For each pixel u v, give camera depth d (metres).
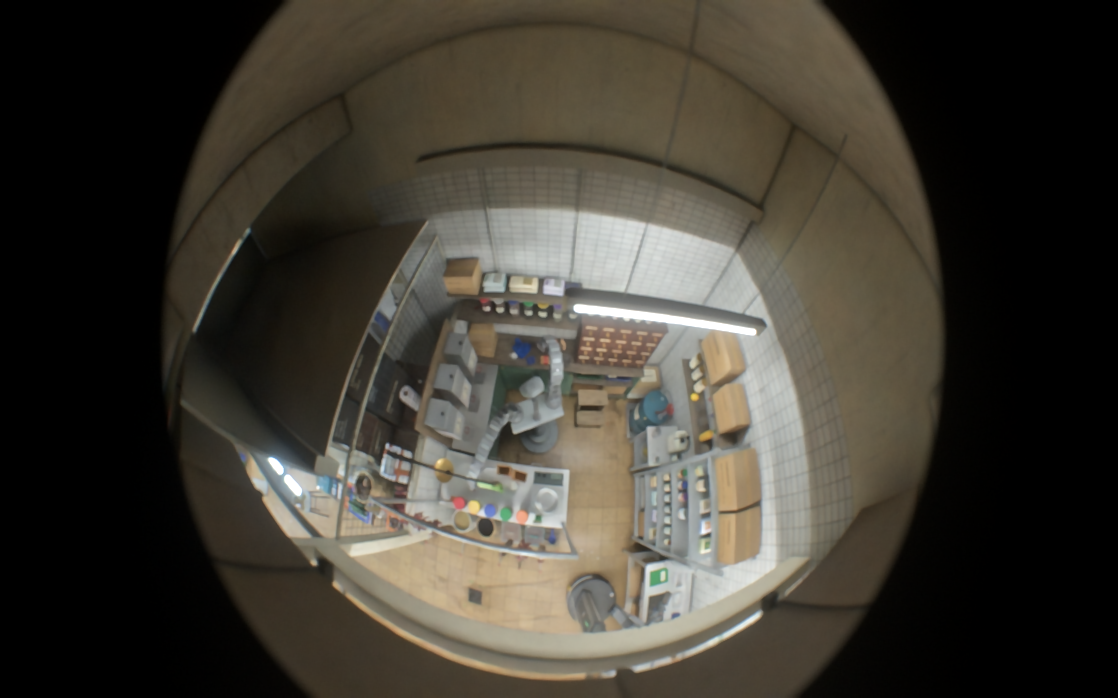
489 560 2.103
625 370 2.554
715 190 1.103
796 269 0.839
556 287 1.857
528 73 0.814
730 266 1.571
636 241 1.629
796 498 0.624
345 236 1.595
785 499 0.708
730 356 1.387
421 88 0.801
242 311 1.139
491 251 1.832
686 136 0.955
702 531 1.180
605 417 3.096
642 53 0.651
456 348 1.904
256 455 0.561
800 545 0.452
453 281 1.787
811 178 0.565
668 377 2.747
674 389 2.549
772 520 0.751
